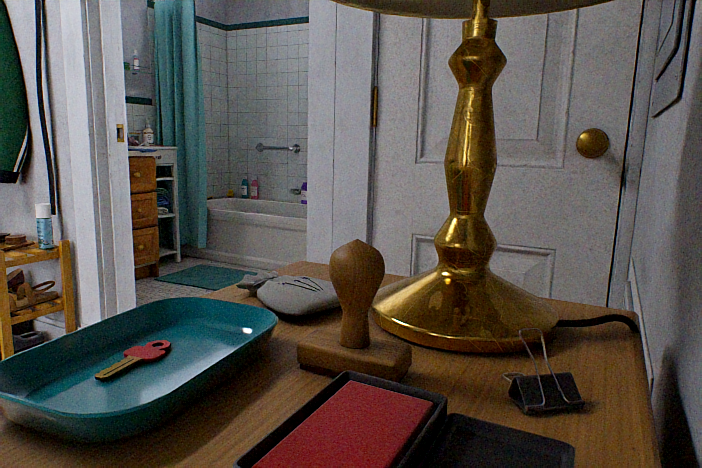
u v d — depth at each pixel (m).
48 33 1.854
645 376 0.300
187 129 3.639
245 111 4.453
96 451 0.211
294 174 4.310
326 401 0.230
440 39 1.204
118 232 1.932
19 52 1.950
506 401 0.261
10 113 1.918
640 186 0.990
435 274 0.370
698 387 0.274
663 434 0.371
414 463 0.194
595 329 0.368
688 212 0.375
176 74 3.592
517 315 0.334
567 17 1.075
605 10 1.032
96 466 0.202
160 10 3.584
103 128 1.842
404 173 1.286
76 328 2.019
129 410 0.207
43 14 1.851
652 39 0.986
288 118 4.256
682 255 0.379
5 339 1.766
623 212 1.053
